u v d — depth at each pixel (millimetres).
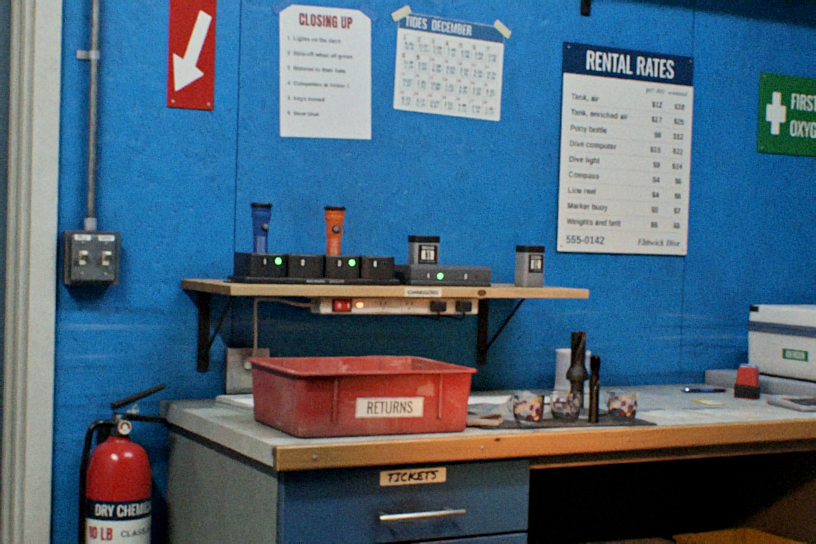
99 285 2596
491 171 3020
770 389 3144
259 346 2765
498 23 3008
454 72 2959
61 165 2549
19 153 2536
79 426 2590
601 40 3152
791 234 3477
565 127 3105
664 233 3263
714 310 3361
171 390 2677
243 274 2531
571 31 3109
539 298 2823
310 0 2784
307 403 2206
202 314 2695
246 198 2736
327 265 2580
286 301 2562
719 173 3348
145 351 2647
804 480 3003
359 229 2865
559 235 3112
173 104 2647
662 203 3256
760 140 3405
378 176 2881
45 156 2516
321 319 2831
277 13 2747
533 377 3103
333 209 2613
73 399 2582
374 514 2239
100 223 2591
